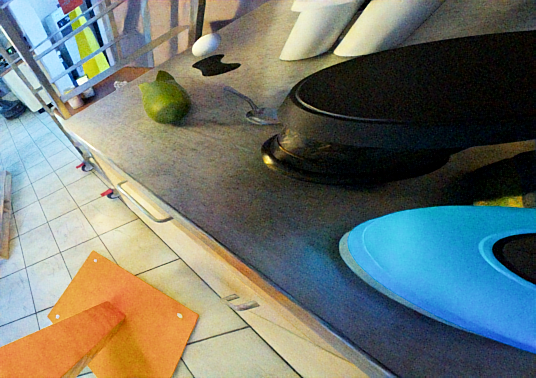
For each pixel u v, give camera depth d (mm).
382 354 95
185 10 571
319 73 123
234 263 158
